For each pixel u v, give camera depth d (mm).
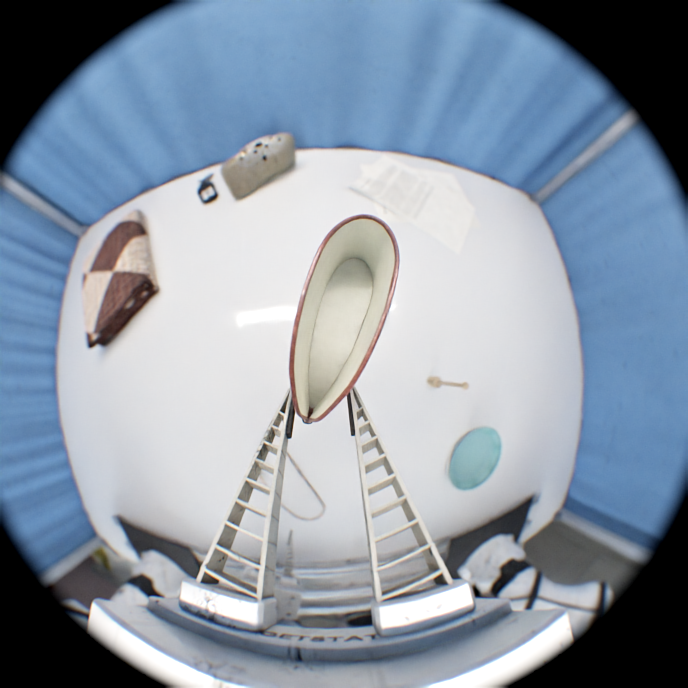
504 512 328
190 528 297
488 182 445
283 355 355
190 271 362
